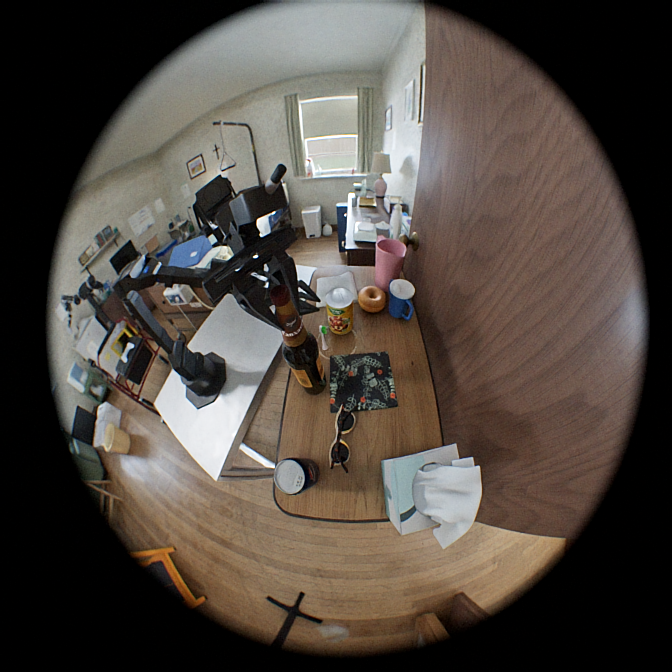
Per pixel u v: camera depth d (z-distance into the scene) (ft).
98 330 2.436
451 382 1.489
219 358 1.807
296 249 8.103
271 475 2.089
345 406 1.273
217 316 2.281
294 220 9.015
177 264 3.342
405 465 0.683
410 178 3.311
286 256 0.763
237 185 7.104
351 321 1.646
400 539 1.942
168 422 1.258
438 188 1.262
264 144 5.769
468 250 1.095
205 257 3.514
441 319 1.627
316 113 4.950
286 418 1.217
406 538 1.938
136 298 0.752
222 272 0.589
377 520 0.771
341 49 1.944
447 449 0.701
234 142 5.334
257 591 0.974
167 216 6.663
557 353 0.455
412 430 1.139
